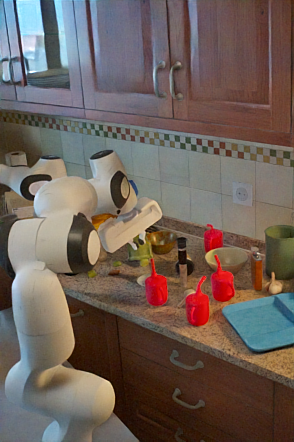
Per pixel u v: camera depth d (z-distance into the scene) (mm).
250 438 1740
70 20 2027
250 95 1658
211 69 1712
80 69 2079
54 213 1215
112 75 1982
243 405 1714
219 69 1694
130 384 2057
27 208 2575
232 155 2160
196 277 2072
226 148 2167
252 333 1721
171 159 2364
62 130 2759
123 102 1988
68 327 1186
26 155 3010
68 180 1269
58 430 1284
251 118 1676
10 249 1177
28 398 1243
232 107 1706
